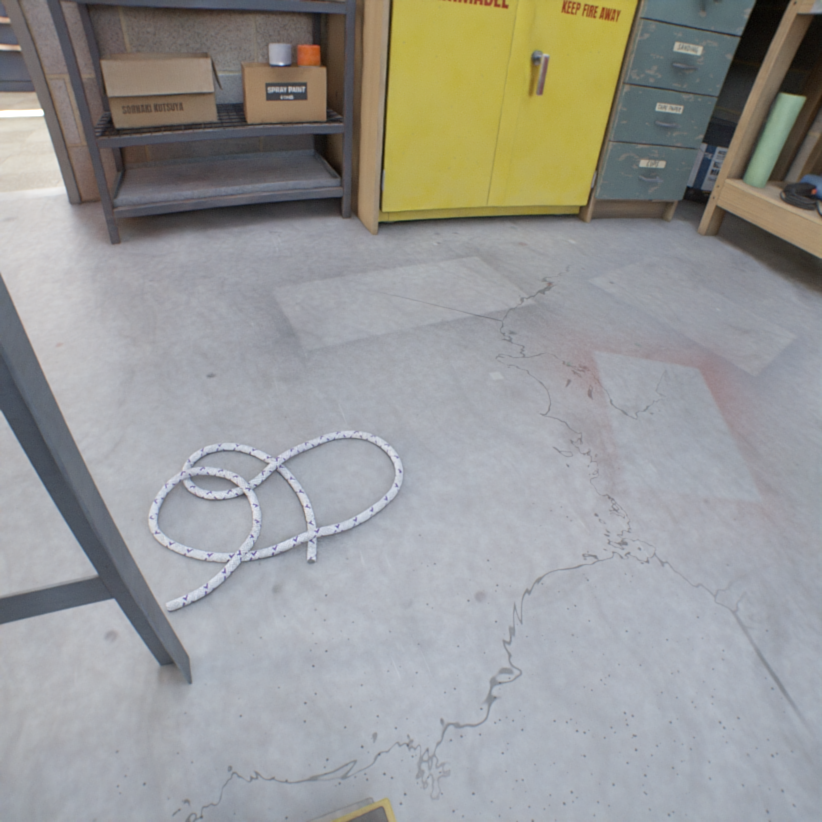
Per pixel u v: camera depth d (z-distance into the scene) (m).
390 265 1.372
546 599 0.658
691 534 0.754
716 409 1.007
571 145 1.577
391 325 1.140
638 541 0.739
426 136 1.399
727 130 2.002
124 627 0.576
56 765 0.457
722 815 0.468
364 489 0.781
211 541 0.685
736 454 0.904
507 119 1.443
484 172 1.536
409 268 1.367
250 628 0.596
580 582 0.681
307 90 1.354
